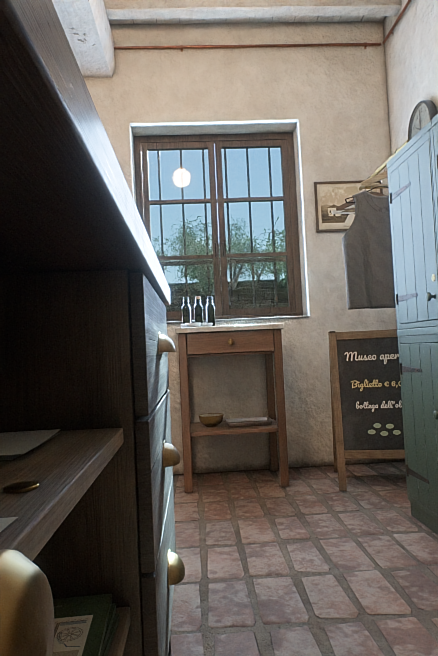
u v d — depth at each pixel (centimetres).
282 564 180.5
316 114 334.5
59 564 62.8
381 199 279.7
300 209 340.6
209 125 336.1
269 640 134.7
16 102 21.4
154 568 63.8
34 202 35.4
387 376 277.0
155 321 83.1
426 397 201.7
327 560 182.9
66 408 63.7
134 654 62.8
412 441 216.7
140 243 53.4
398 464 318.8
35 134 24.6
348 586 162.6
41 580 9.5
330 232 331.7
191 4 302.8
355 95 336.5
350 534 206.7
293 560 183.8
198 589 164.9
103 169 31.7
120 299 64.6
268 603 153.7
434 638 132.2
